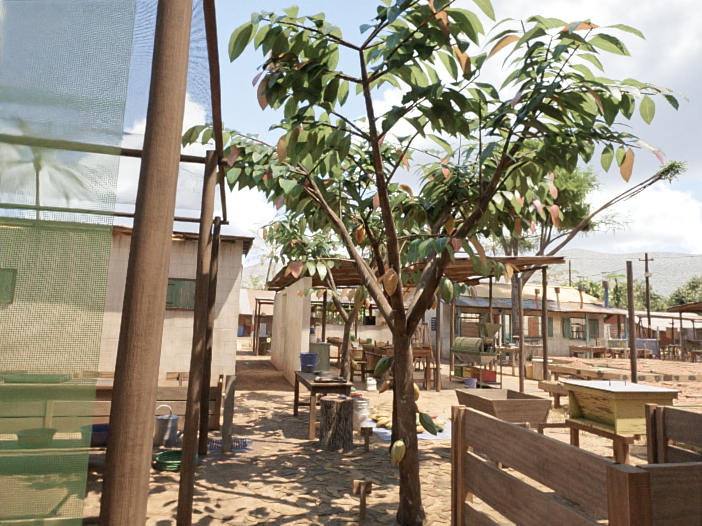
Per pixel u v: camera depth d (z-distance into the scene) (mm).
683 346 21186
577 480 1351
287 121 3023
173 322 8504
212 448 4782
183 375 5619
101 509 913
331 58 2618
